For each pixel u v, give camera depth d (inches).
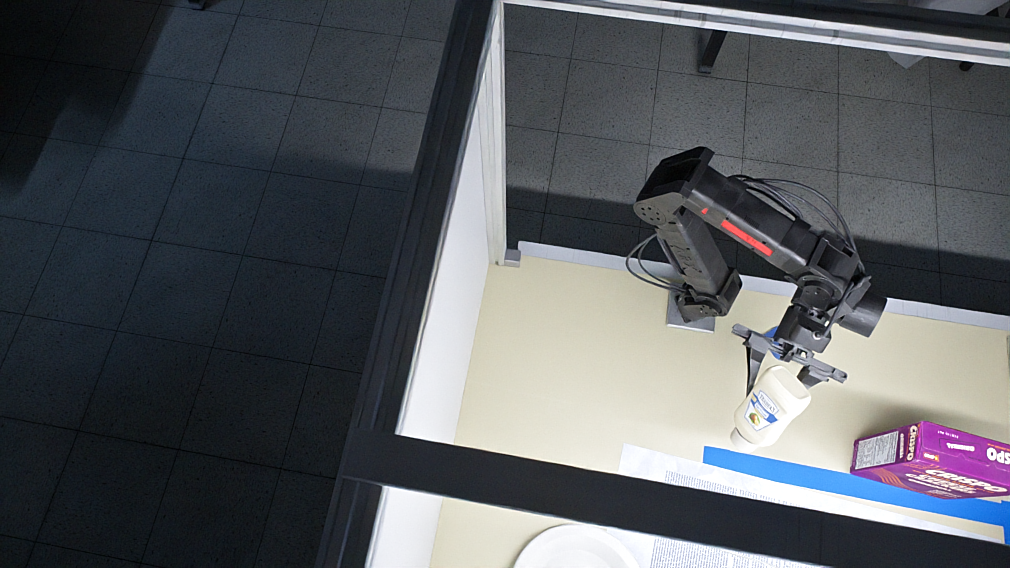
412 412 28.93
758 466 46.81
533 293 51.57
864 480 46.34
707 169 36.84
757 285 51.55
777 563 44.62
